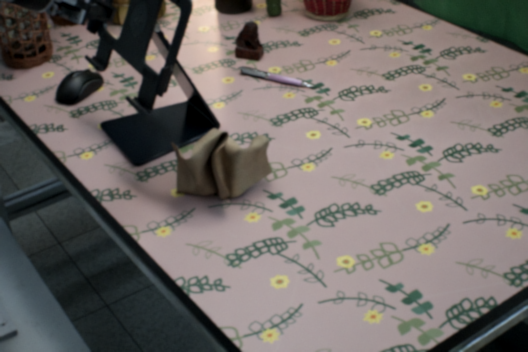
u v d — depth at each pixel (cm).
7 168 248.2
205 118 120.0
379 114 120.0
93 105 126.9
